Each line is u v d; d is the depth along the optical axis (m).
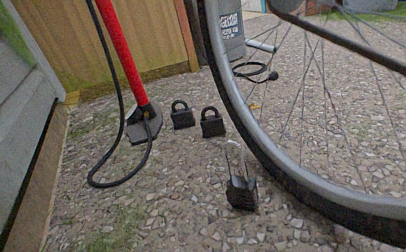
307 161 0.507
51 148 0.597
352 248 0.341
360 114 0.636
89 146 0.663
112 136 0.695
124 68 0.652
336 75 0.877
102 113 0.841
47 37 0.805
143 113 0.717
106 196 0.489
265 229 0.383
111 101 0.924
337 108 0.677
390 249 0.334
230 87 0.522
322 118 0.642
